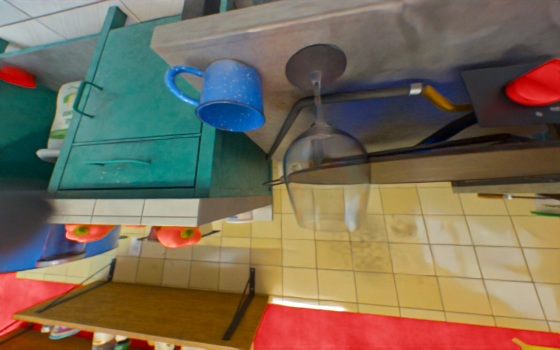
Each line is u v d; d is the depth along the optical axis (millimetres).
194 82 214
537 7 130
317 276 716
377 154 255
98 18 561
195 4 206
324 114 305
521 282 601
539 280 594
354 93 218
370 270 687
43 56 568
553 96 144
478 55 176
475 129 386
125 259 884
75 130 412
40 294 921
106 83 435
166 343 552
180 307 656
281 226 792
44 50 544
